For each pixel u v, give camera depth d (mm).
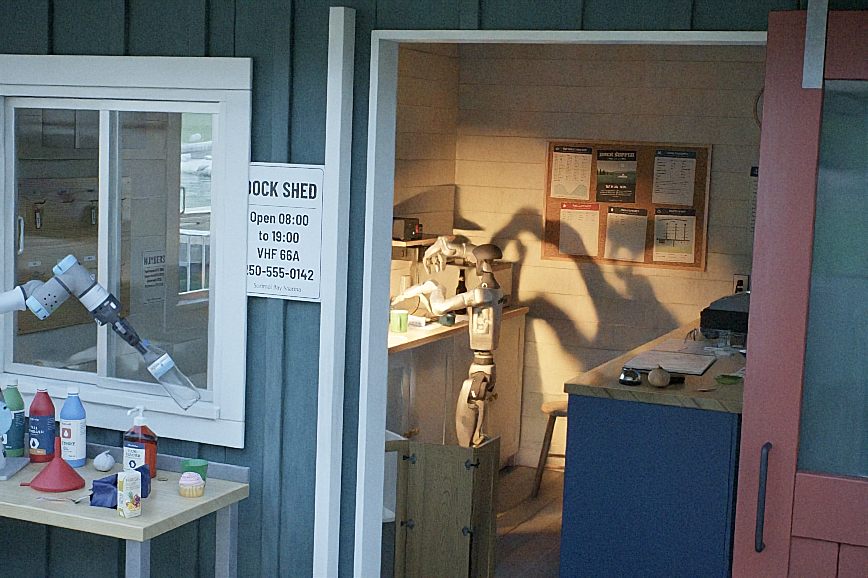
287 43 3336
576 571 4965
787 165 2816
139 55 3539
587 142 7164
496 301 6117
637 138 7072
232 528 3354
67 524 3051
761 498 2852
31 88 3668
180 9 3475
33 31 3672
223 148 3438
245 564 3546
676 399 4739
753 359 2881
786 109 2807
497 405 7120
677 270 7048
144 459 3361
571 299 7298
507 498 6801
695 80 6923
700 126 6933
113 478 3169
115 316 3324
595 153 7157
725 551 4733
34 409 3480
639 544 4857
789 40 2792
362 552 3380
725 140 6888
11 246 3808
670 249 7038
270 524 3481
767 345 2866
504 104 7355
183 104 3501
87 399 3647
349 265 3342
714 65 6877
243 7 3399
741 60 6820
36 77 3641
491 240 7457
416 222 6591
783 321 2848
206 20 3432
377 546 3459
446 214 7439
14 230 3805
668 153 6997
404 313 6168
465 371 6662
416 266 7065
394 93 3335
